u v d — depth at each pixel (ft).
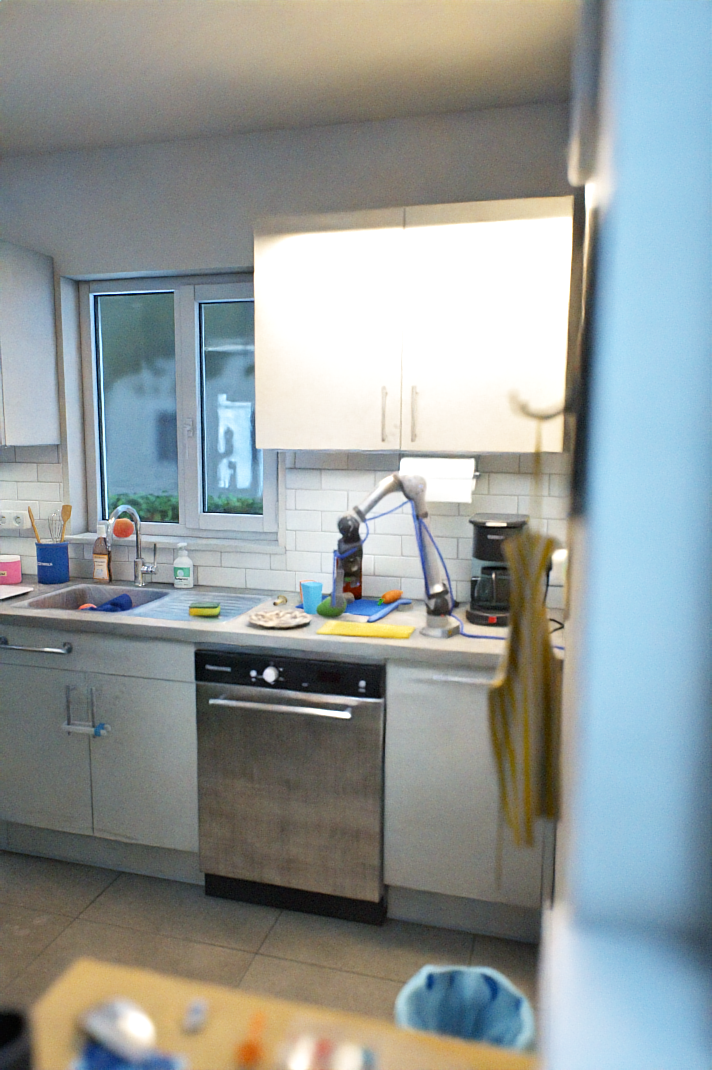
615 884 2.143
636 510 1.998
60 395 10.052
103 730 8.085
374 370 7.784
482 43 6.845
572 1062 1.712
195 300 9.708
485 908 7.624
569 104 8.001
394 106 8.177
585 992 1.928
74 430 10.257
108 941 7.514
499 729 4.826
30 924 7.763
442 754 7.306
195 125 8.725
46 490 10.274
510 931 7.587
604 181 2.339
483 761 7.208
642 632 2.035
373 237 7.611
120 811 8.371
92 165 9.505
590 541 2.126
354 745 7.428
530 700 4.408
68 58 7.181
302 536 9.395
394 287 7.621
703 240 1.875
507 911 7.567
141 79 7.597
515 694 4.774
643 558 2.009
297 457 9.277
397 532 9.071
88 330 10.238
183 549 9.664
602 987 1.946
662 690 2.041
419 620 8.093
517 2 6.192
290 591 9.524
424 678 7.254
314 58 7.144
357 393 7.861
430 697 7.263
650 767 2.075
